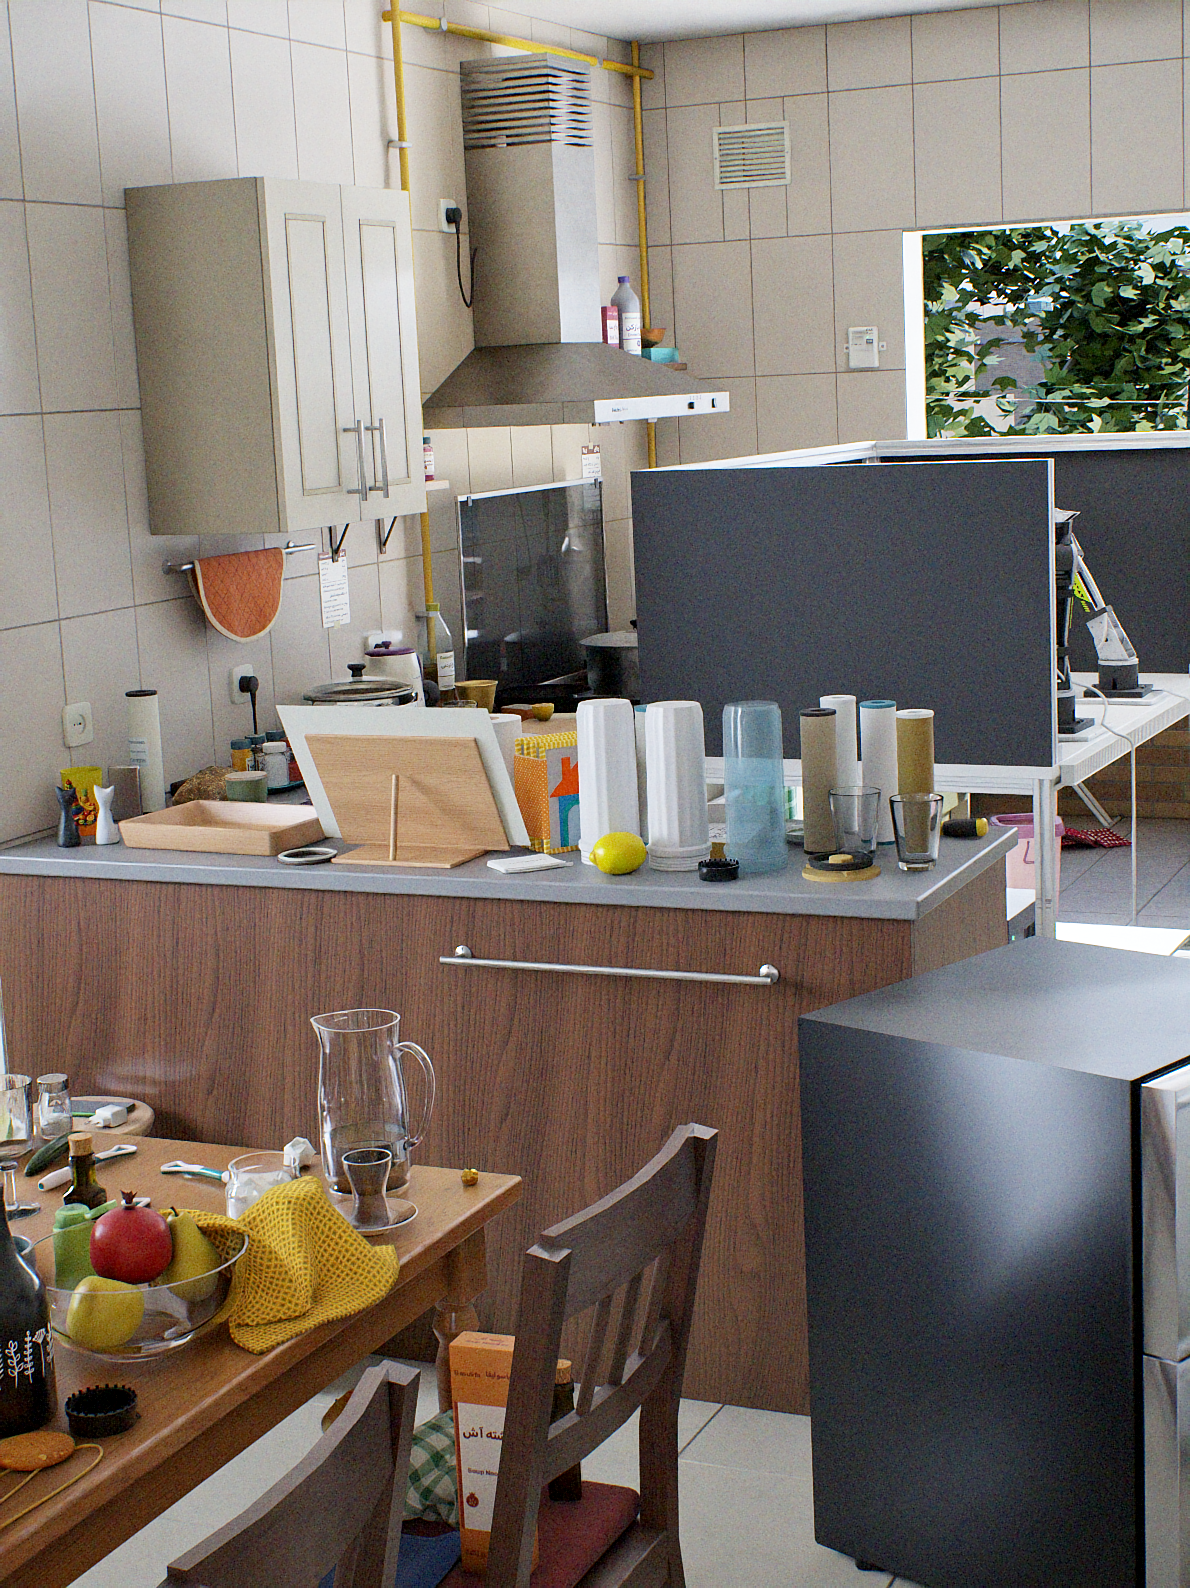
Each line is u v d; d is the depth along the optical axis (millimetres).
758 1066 3978
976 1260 3285
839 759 4297
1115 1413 3163
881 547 5004
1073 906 7710
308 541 5582
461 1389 2582
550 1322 2335
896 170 6959
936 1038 3301
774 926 3923
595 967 4015
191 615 5157
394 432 5259
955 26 6820
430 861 4238
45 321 4676
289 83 5453
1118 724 5447
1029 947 3785
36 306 4650
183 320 4887
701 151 7191
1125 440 6182
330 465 5018
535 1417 2358
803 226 7101
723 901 3931
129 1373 2471
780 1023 3948
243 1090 4415
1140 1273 3118
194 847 4466
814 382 7169
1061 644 5334
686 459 7378
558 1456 2444
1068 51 6704
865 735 4213
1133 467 6216
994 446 6337
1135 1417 3145
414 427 5340
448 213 6119
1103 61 6670
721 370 7283
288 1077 4368
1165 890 7876
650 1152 4088
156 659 5044
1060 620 5318
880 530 4999
